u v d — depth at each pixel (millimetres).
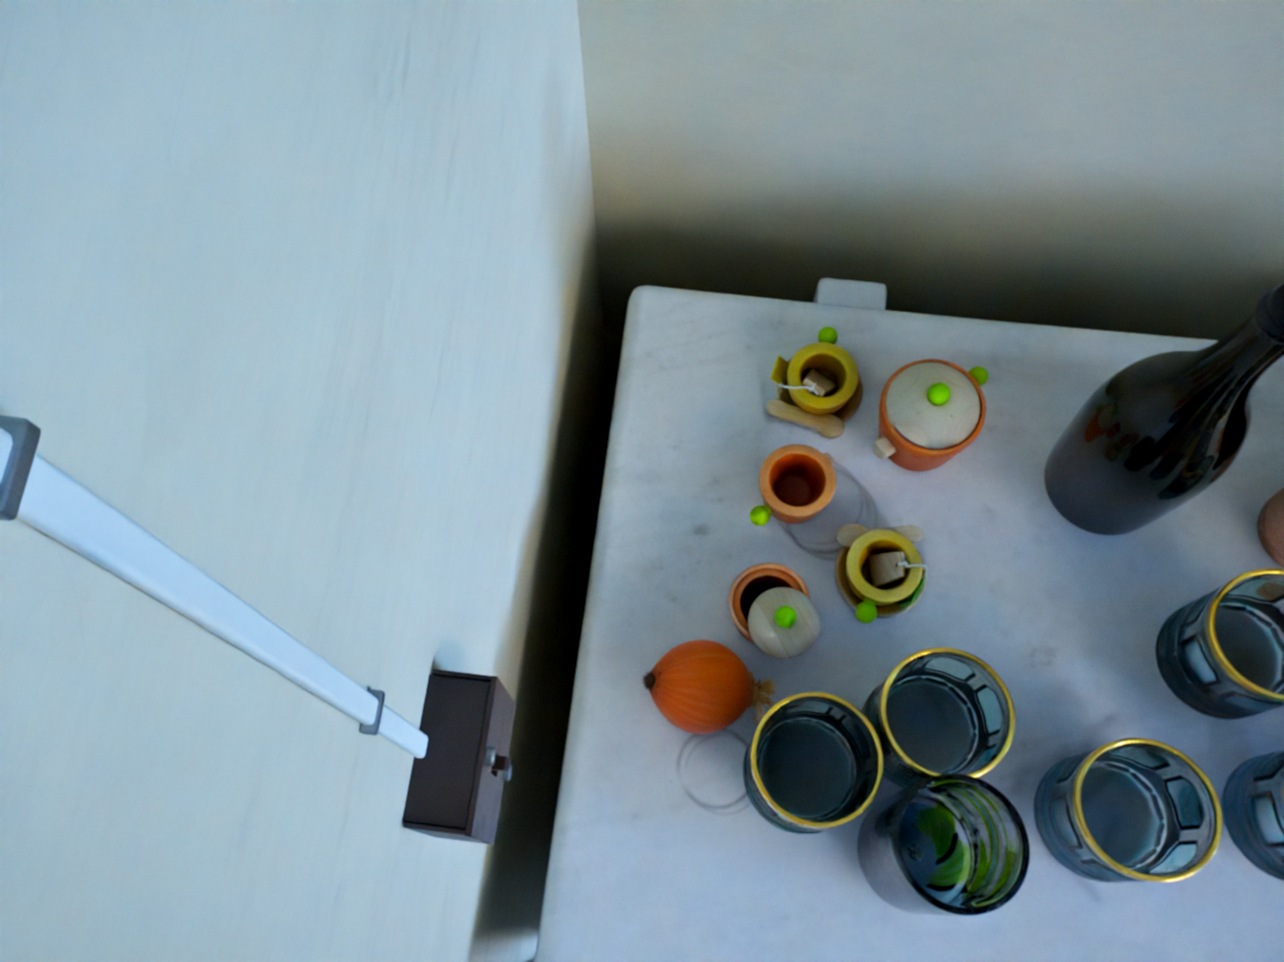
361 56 414
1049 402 1006
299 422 390
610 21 902
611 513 988
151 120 276
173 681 320
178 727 327
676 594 967
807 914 900
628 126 1016
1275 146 953
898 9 856
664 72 947
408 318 509
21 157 230
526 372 843
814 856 911
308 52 365
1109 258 1118
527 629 1012
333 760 478
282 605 395
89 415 262
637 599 967
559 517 1150
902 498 986
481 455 710
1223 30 848
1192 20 841
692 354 1025
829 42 894
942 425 917
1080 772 831
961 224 1092
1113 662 947
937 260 1153
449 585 661
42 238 238
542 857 1390
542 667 1157
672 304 1038
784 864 909
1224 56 870
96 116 253
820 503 943
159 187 282
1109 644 950
